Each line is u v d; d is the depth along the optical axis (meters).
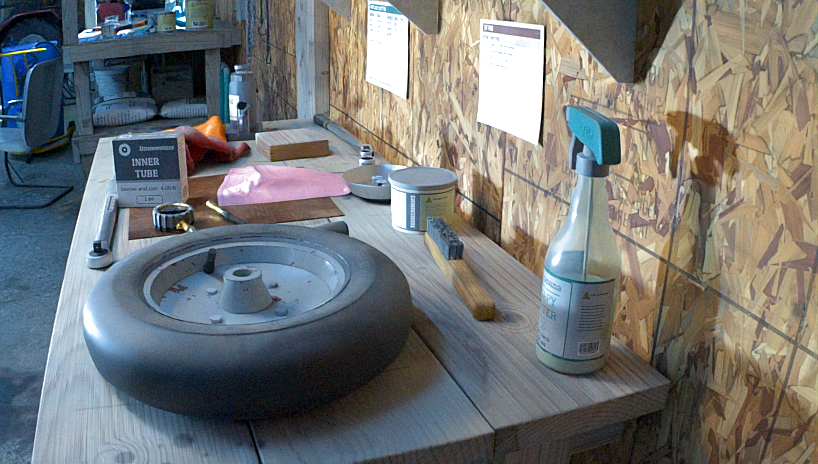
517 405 0.707
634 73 0.778
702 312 0.713
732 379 0.672
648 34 0.743
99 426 0.647
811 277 0.562
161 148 1.240
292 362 0.644
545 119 0.982
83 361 0.761
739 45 0.613
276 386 0.638
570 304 0.728
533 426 0.686
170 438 0.639
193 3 3.890
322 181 1.431
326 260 0.855
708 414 0.711
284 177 1.449
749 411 0.648
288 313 0.787
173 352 0.636
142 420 0.663
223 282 0.862
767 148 0.599
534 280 0.997
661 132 0.748
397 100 1.555
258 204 1.293
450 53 1.260
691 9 0.668
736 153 0.640
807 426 0.570
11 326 2.603
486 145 1.170
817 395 0.559
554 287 0.737
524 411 0.696
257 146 1.674
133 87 5.238
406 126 1.520
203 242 0.887
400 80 1.511
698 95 0.681
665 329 0.777
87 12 4.797
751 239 0.633
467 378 0.756
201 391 0.628
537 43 0.967
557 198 0.978
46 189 4.393
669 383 0.741
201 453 0.621
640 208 0.802
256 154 1.648
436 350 0.813
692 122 0.697
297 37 2.192
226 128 1.819
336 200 1.325
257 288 0.788
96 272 0.999
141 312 0.688
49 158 5.183
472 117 1.207
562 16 0.721
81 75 3.702
